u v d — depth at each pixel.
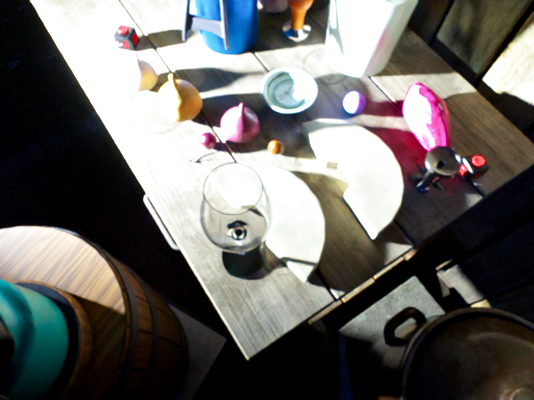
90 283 0.635
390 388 0.705
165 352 0.811
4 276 0.636
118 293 0.630
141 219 1.471
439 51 0.822
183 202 0.635
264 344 0.552
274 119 0.705
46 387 0.521
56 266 0.645
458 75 0.758
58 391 0.534
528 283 1.021
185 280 1.385
